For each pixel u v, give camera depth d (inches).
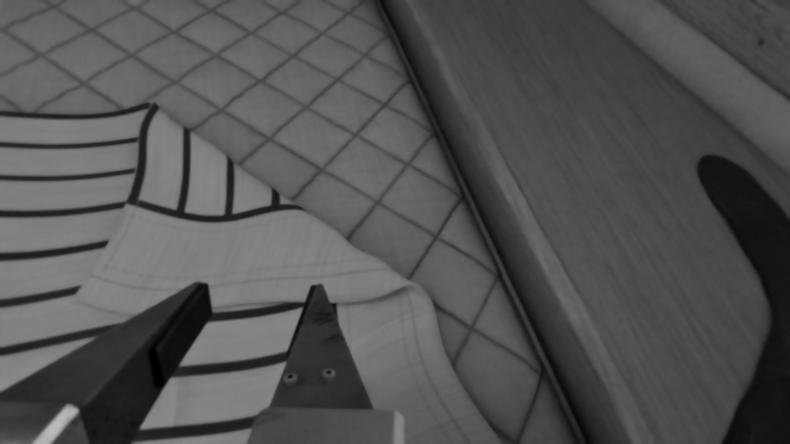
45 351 9.79
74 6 16.79
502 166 13.96
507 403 10.84
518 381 11.21
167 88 15.19
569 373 11.70
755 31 17.38
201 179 12.65
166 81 15.42
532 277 12.68
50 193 12.00
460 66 18.81
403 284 11.19
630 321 13.07
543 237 12.62
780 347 13.09
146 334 4.47
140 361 4.28
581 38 21.40
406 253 12.82
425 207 13.83
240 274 11.32
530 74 19.19
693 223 15.63
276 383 10.12
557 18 22.13
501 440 10.40
